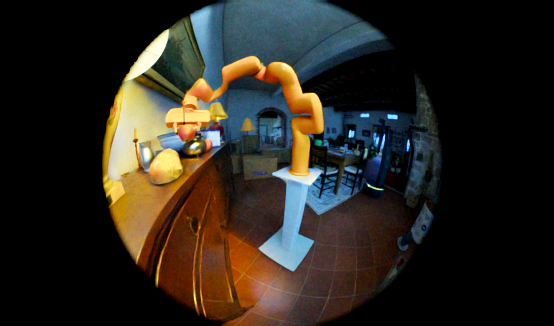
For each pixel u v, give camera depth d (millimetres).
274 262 634
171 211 97
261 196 1751
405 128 2473
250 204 1517
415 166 637
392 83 1007
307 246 777
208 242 219
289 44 1530
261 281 432
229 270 258
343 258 529
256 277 468
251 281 422
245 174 2320
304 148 493
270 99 5560
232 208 1387
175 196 115
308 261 610
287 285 390
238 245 796
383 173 1169
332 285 288
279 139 8391
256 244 836
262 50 1841
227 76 299
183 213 150
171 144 344
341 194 1649
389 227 566
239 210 1360
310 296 244
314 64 1954
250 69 304
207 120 344
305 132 480
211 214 339
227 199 827
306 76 3397
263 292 323
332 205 1388
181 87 535
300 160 511
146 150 164
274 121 10669
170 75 299
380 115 4385
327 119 7365
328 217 1162
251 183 2226
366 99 3369
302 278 442
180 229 117
